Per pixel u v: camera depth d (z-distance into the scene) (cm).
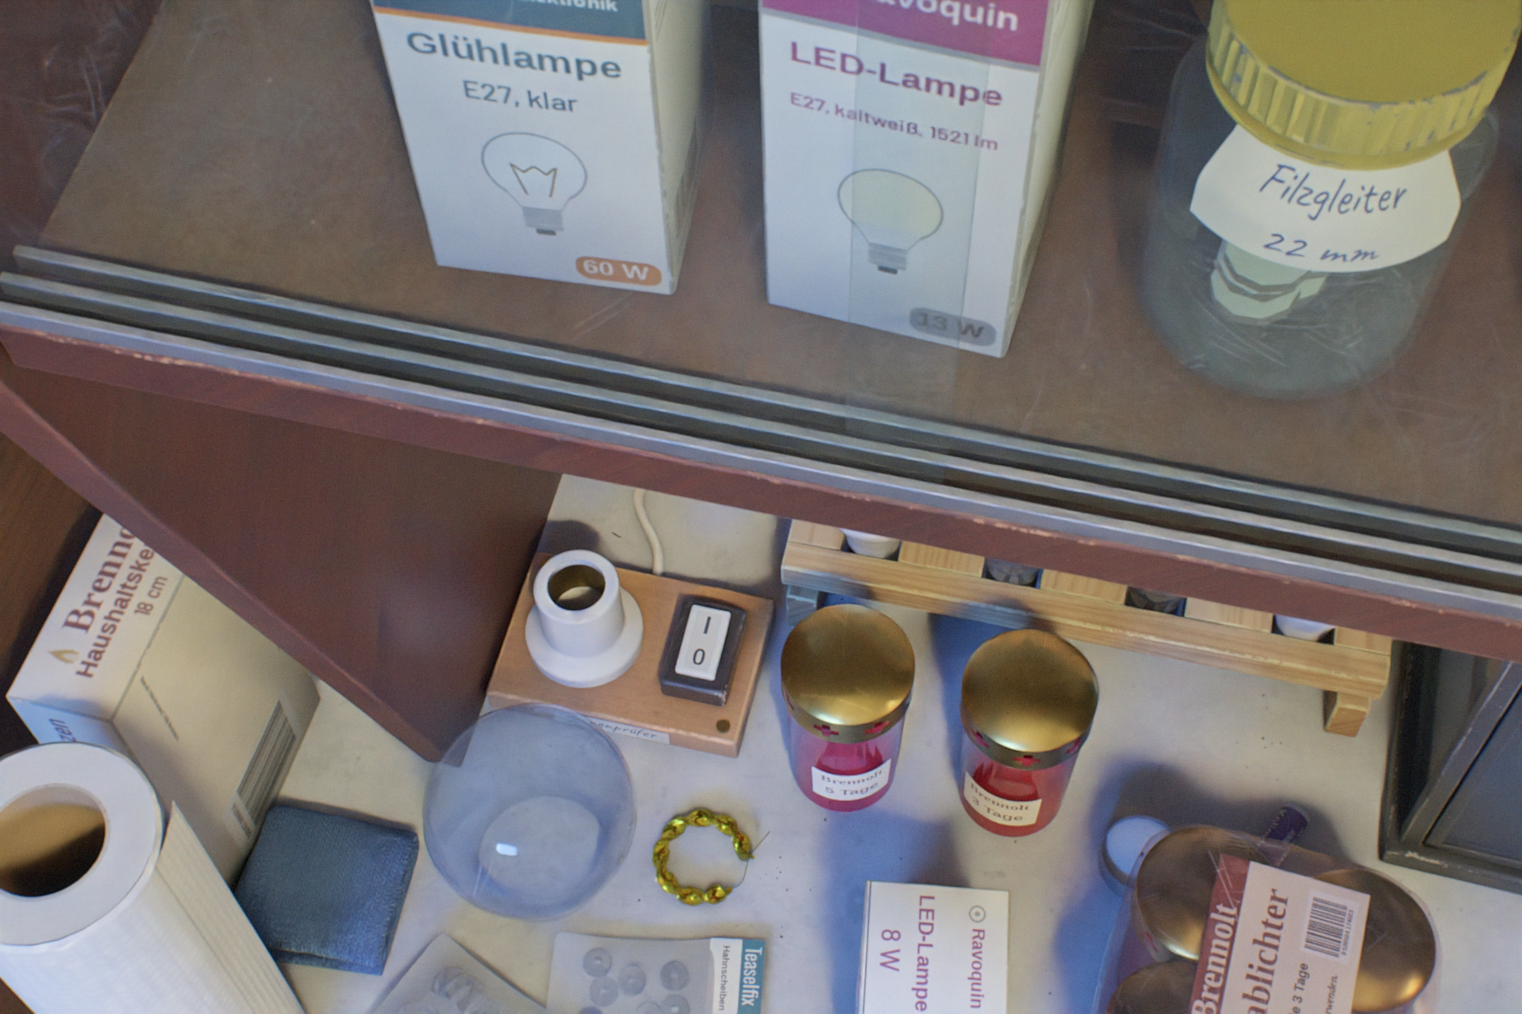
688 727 105.9
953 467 50.5
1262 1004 87.7
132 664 87.1
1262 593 50.2
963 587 106.3
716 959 101.0
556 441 51.9
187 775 94.3
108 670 86.9
